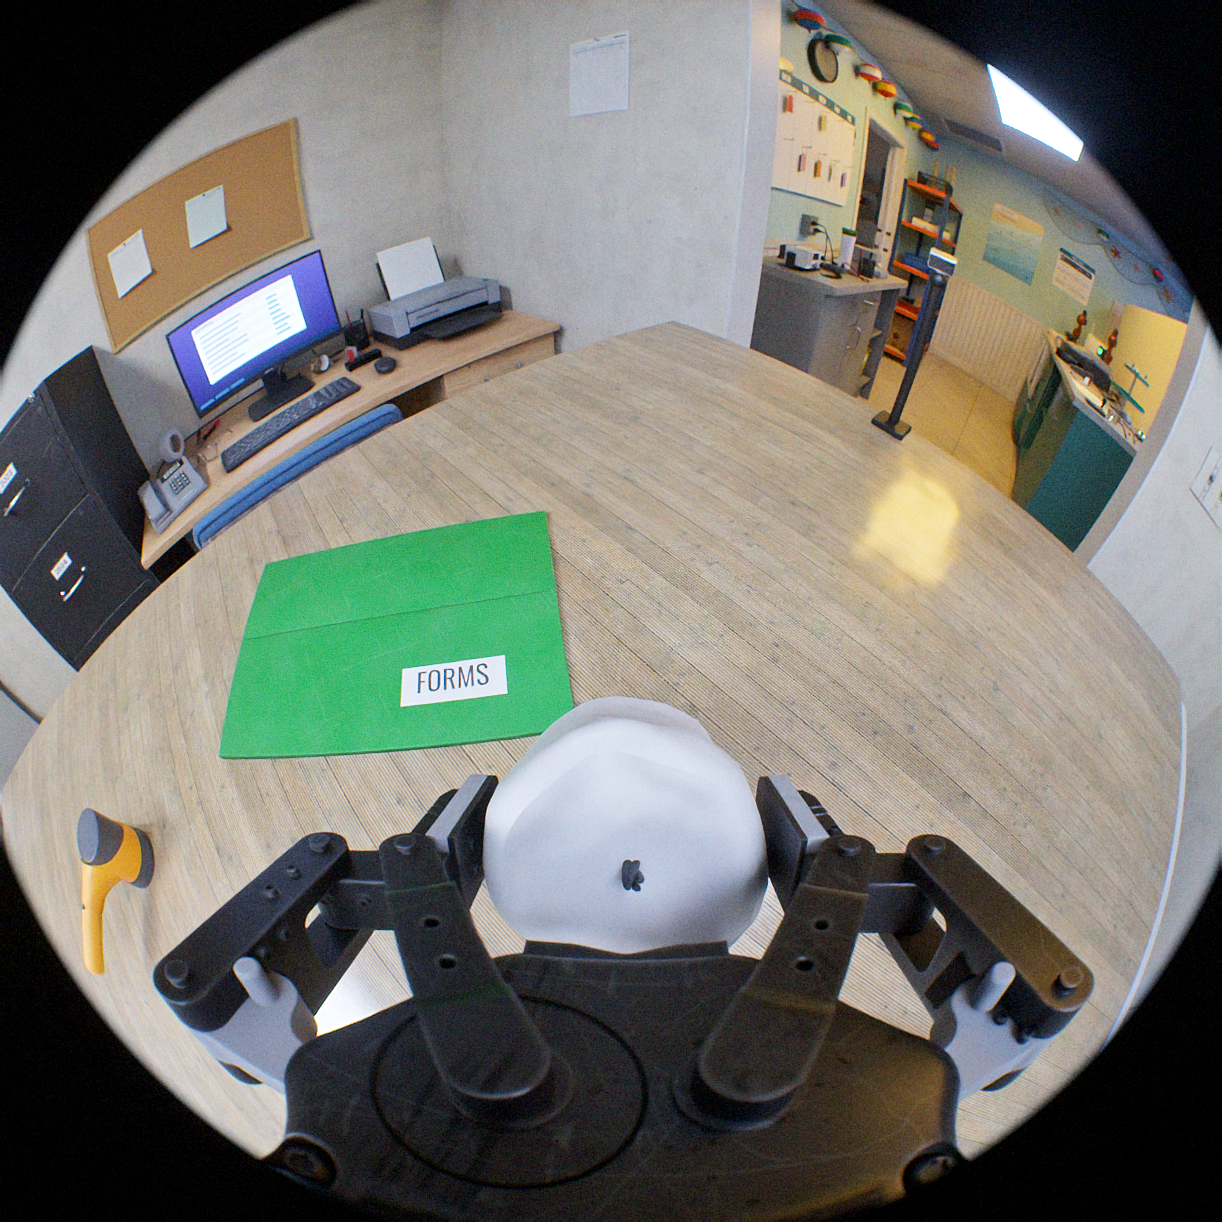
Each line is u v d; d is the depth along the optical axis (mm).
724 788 99
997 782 301
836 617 413
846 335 1719
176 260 610
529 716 347
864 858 72
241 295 777
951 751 325
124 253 406
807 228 1588
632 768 101
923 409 2631
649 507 499
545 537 459
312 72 391
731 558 455
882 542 477
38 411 275
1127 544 476
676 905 98
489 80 692
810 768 327
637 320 1126
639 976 50
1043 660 376
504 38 517
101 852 160
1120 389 1027
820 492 525
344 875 71
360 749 323
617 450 564
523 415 620
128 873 186
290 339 993
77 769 251
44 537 419
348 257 1133
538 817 94
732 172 647
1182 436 264
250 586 432
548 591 419
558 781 97
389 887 65
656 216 849
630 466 543
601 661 385
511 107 764
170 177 343
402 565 437
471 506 501
